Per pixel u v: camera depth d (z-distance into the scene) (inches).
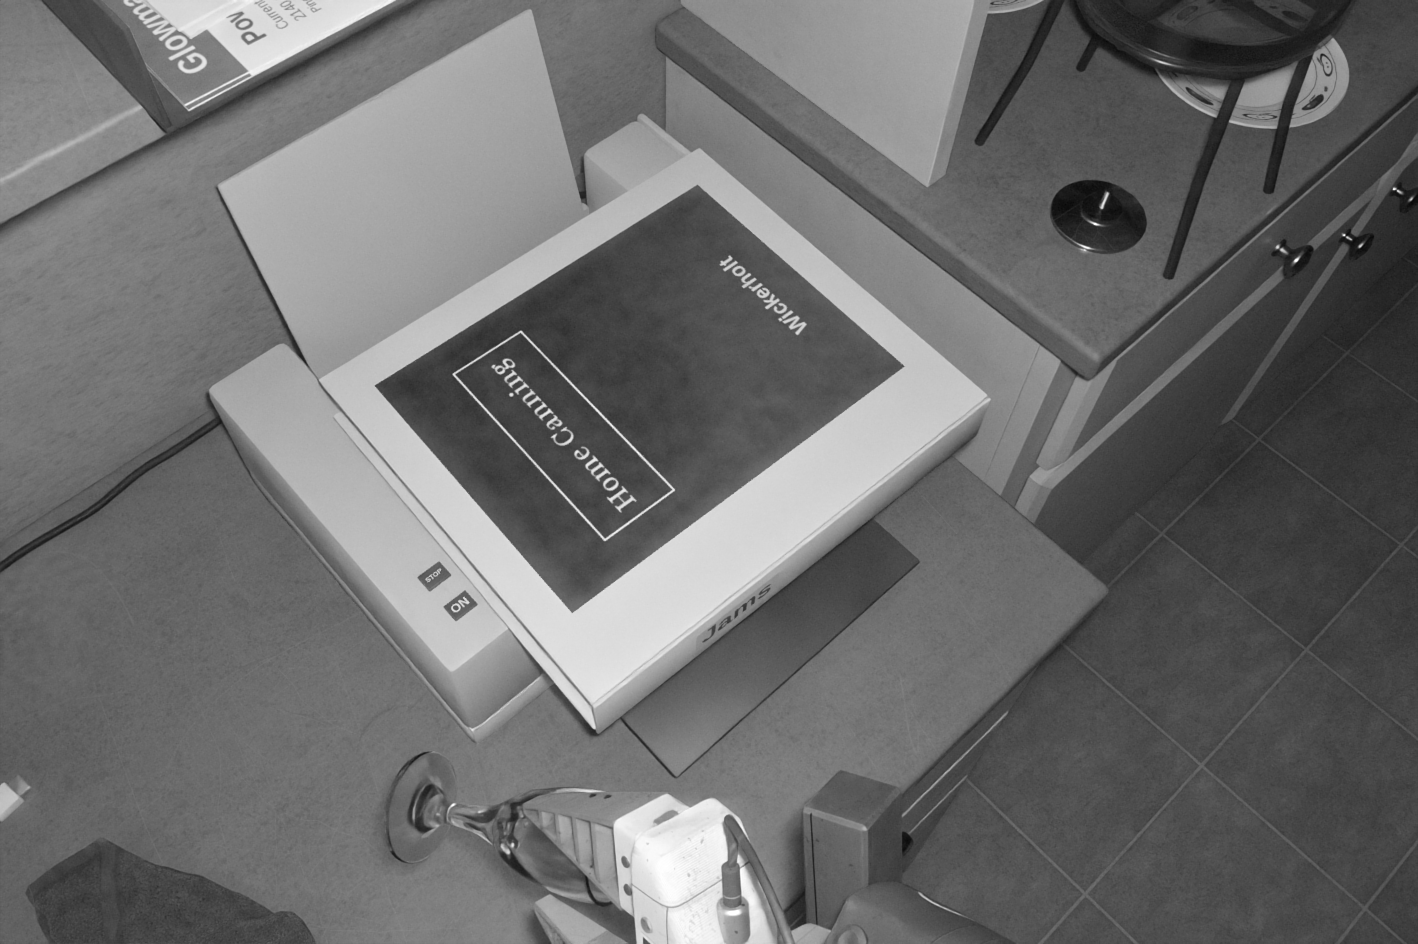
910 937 15.56
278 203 31.21
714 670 32.26
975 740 39.48
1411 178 55.03
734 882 16.98
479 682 29.59
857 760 32.44
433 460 28.85
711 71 39.82
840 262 41.62
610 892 18.80
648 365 30.31
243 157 32.93
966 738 37.06
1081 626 66.51
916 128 35.88
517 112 34.69
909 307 40.13
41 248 30.46
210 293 35.23
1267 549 69.04
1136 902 59.16
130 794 31.74
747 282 31.68
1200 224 36.43
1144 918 58.79
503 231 36.42
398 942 29.98
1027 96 39.10
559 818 19.84
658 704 31.77
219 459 36.93
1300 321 60.48
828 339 30.78
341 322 34.20
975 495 36.61
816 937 18.31
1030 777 62.23
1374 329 77.05
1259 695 64.61
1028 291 35.06
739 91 39.32
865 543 34.24
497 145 34.79
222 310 35.97
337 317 34.04
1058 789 61.93
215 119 31.54
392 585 29.35
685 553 27.68
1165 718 63.91
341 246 33.03
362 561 29.68
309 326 33.58
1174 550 68.94
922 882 59.52
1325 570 68.41
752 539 27.88
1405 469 71.83
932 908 16.19
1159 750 63.03
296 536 35.63
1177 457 61.75
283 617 34.33
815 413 29.64
